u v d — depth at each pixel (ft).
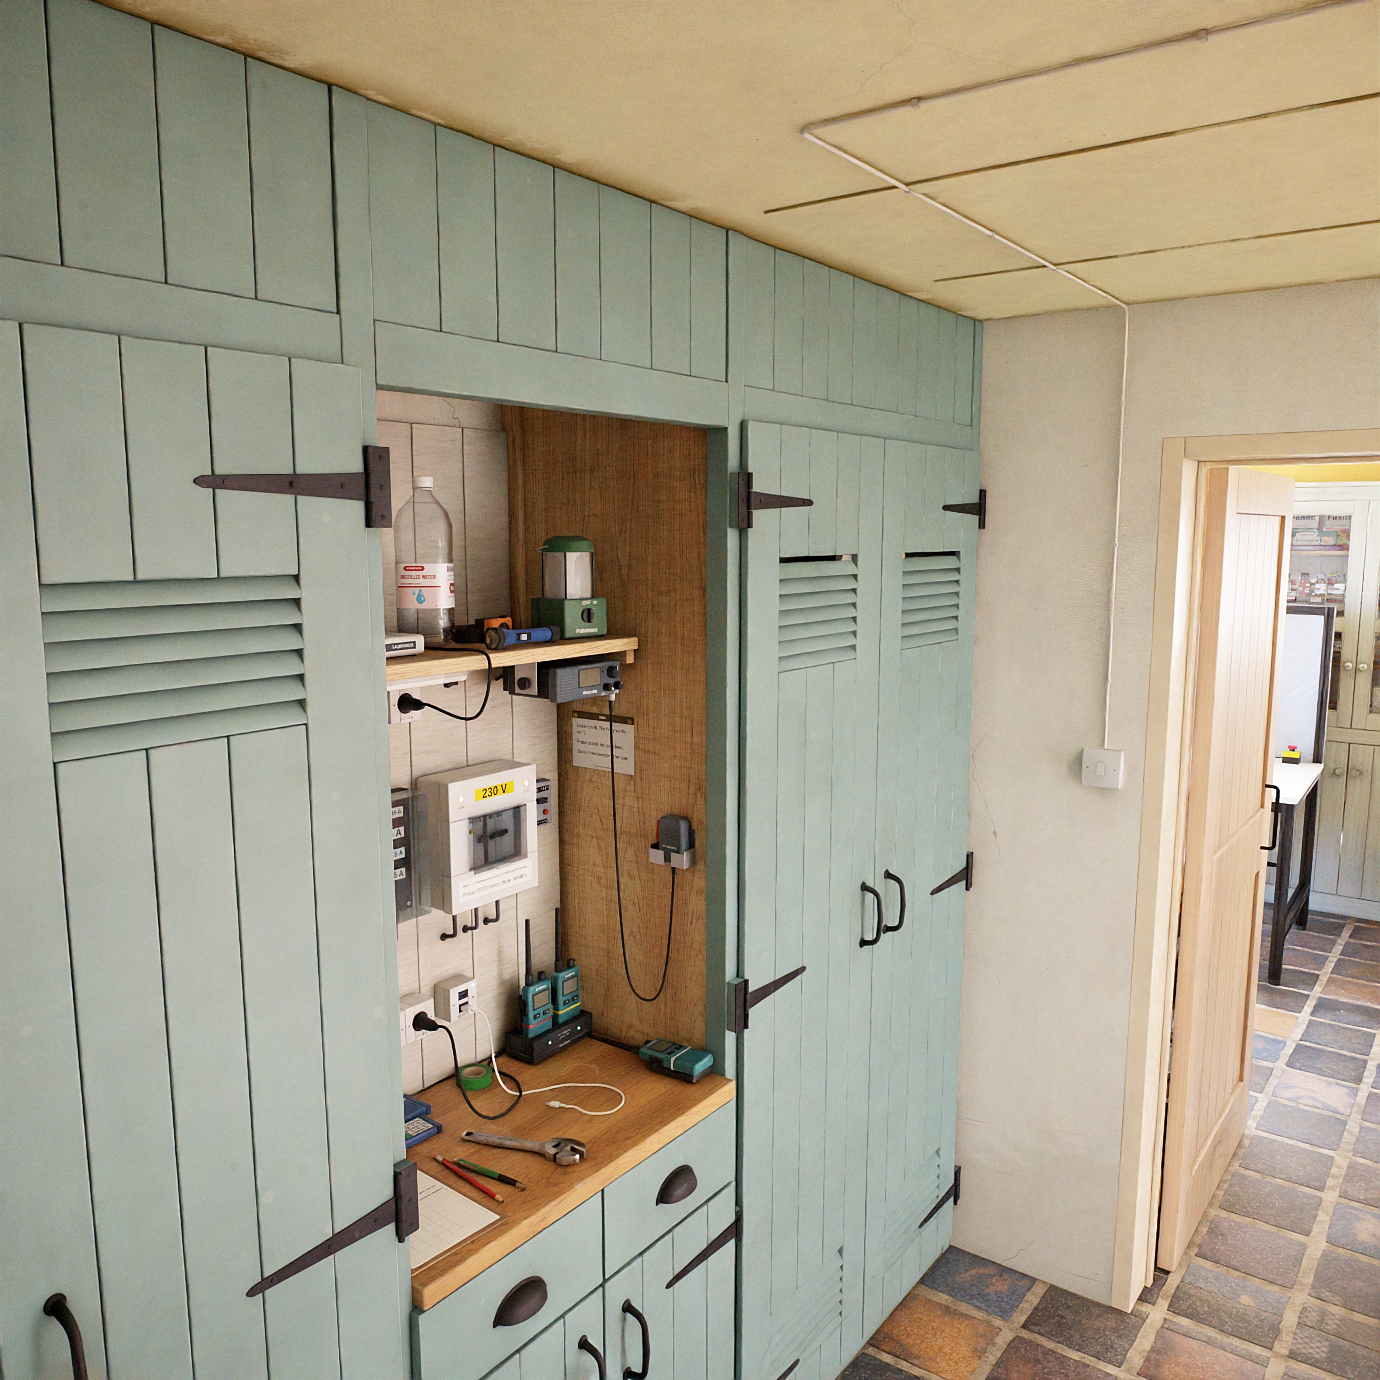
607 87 4.035
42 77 3.225
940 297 7.697
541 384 4.906
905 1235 8.730
